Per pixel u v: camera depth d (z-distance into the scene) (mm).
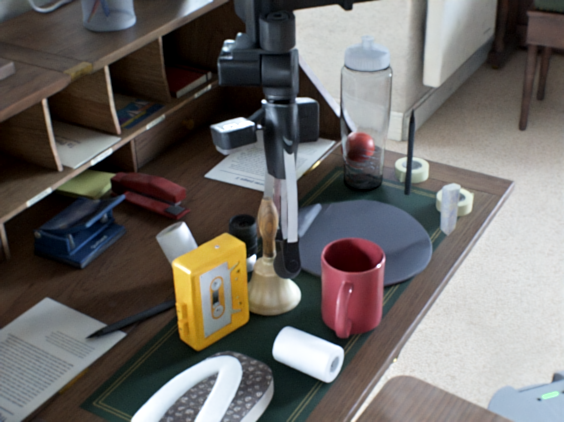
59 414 1031
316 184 1468
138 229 1363
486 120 3362
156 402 975
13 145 1407
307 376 1076
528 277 2511
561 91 3568
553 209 2814
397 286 1225
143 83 1597
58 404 1045
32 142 1378
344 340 1131
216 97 1680
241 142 1091
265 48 1063
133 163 1507
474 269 2549
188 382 992
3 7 1440
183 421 977
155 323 1169
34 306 1204
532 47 3099
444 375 2177
